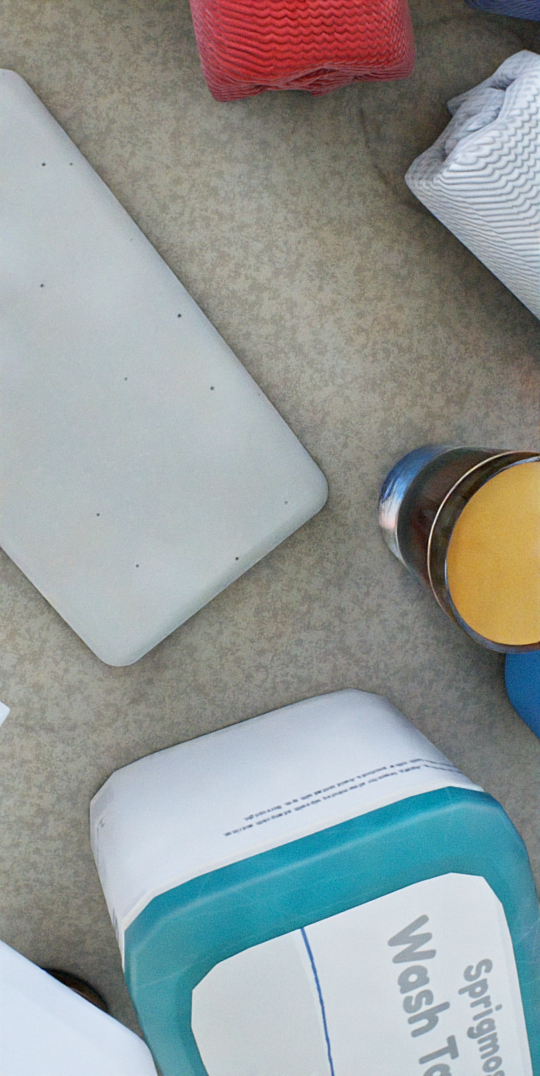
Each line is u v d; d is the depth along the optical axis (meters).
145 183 0.276
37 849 0.312
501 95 0.261
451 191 0.257
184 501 0.286
